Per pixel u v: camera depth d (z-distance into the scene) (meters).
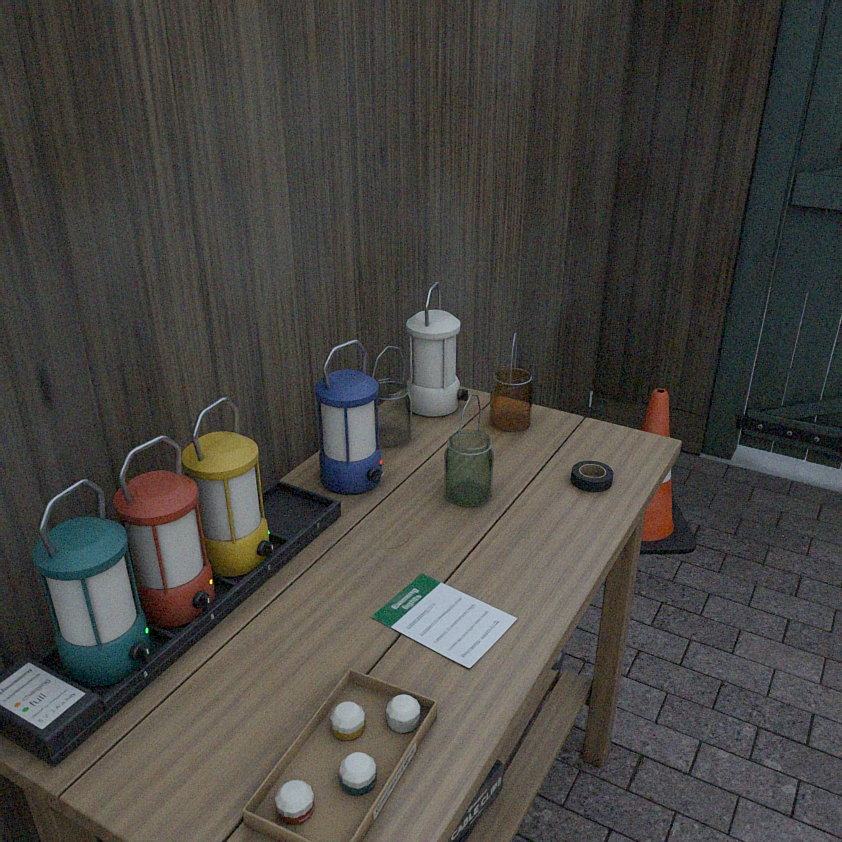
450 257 1.771
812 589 2.248
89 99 0.919
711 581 2.276
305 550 1.161
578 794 1.695
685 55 2.351
